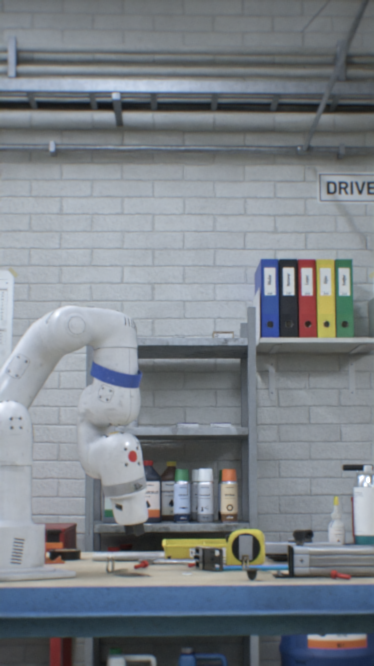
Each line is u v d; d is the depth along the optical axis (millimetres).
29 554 1561
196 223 4121
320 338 3789
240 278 4105
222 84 3866
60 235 4094
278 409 4058
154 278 4091
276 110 4071
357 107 4086
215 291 4096
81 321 1657
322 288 3813
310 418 4059
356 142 4181
